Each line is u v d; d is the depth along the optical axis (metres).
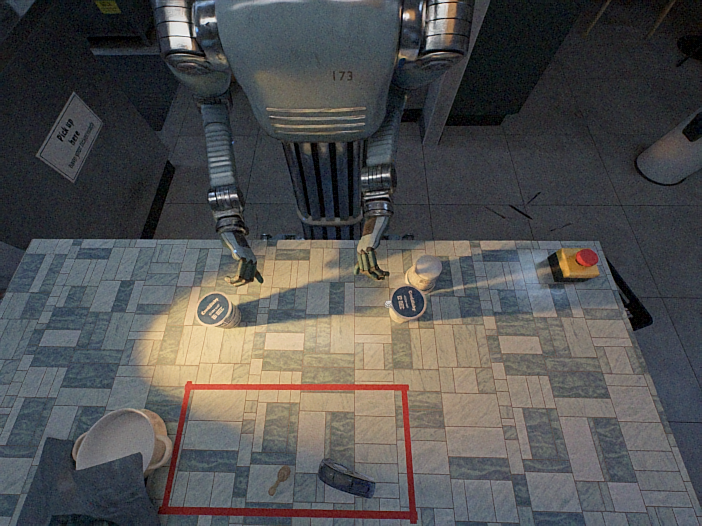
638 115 1.927
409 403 0.591
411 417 0.581
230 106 0.745
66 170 1.119
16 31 0.949
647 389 0.590
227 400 0.602
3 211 0.921
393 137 0.638
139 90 2.159
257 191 1.757
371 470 0.547
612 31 2.297
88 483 0.482
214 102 0.725
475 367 0.615
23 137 0.975
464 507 0.521
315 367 0.624
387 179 0.577
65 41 1.113
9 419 0.598
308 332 0.654
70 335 0.665
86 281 0.719
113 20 2.157
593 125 1.902
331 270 0.713
